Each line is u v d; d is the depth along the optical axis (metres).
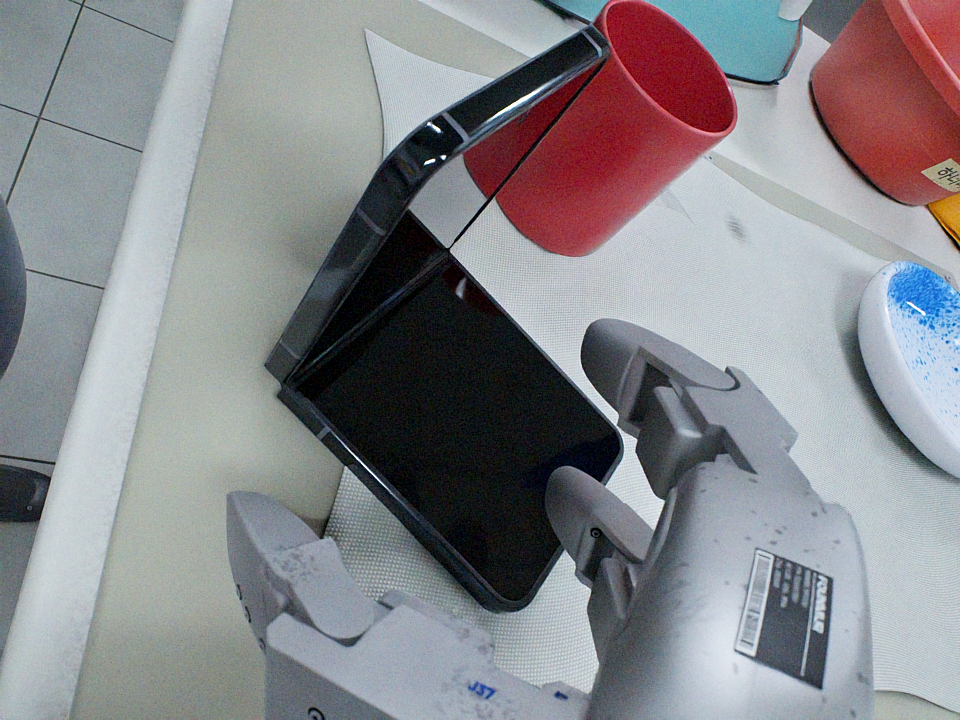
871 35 0.596
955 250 0.702
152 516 0.219
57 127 1.197
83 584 0.209
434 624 0.126
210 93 0.308
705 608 0.104
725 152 0.535
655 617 0.106
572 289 0.364
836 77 0.631
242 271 0.271
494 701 0.114
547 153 0.327
